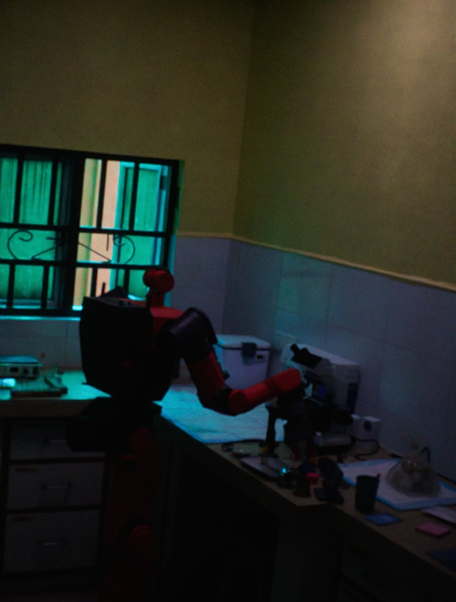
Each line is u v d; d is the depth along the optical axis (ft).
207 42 15.241
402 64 12.013
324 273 13.413
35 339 14.737
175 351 9.580
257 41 15.379
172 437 12.264
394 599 9.001
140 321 9.928
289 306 14.206
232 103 15.587
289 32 14.496
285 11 14.624
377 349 12.266
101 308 9.935
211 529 12.773
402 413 11.757
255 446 11.580
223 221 15.834
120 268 15.428
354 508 9.651
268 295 14.756
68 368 14.843
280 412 10.508
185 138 15.332
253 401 10.199
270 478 10.336
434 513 9.517
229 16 15.335
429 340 11.358
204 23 15.172
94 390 13.607
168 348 9.631
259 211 15.147
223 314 16.039
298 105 14.214
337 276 13.127
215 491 12.709
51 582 13.471
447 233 11.184
